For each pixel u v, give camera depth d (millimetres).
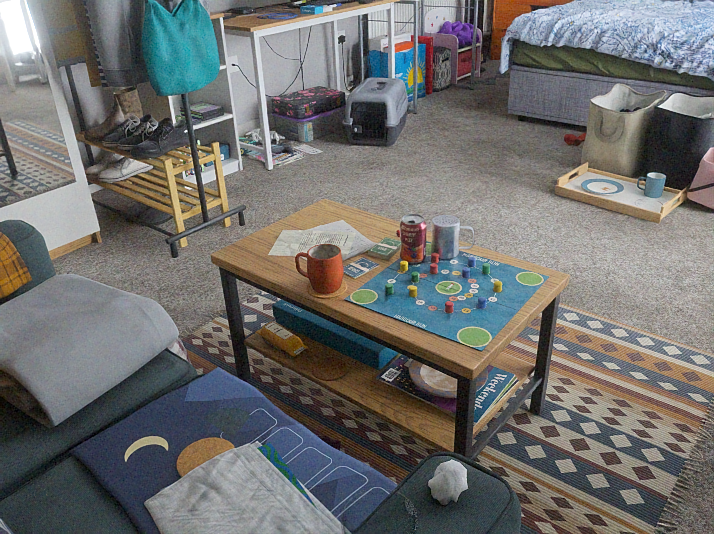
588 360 1906
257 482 964
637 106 3282
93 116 3129
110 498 965
